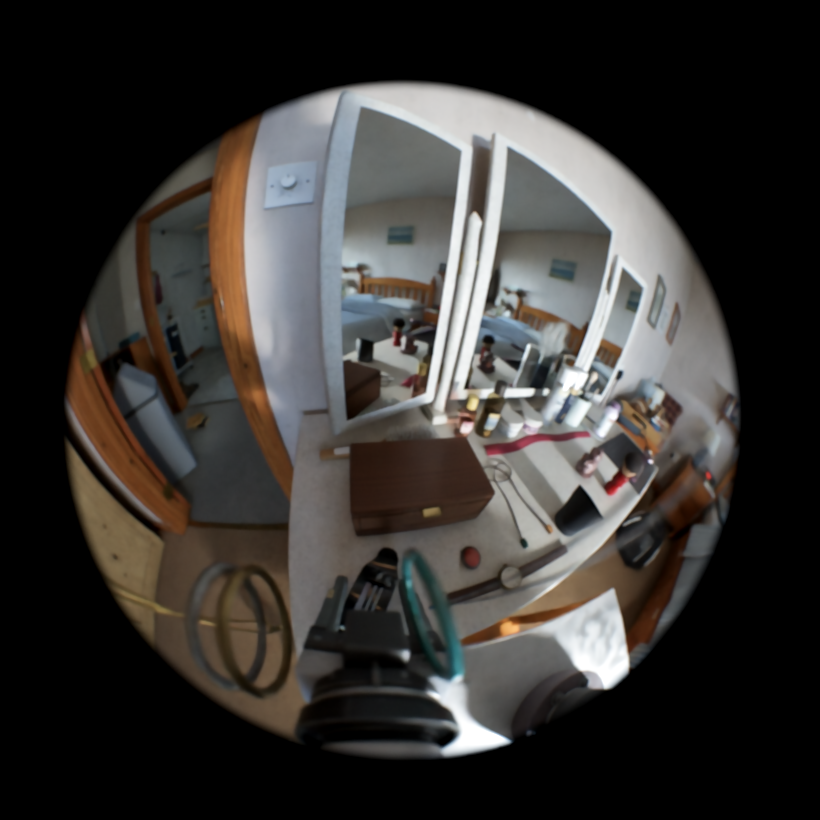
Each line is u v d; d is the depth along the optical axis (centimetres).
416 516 23.5
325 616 10.6
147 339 89.9
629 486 32.7
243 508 91.6
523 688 10.8
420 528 26.5
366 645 5.9
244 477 107.2
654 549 51.9
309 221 22.4
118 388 40.8
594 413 60.1
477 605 18.5
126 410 48.2
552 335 40.2
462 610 18.1
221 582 57.1
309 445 37.1
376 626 7.5
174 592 39.9
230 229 17.1
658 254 27.2
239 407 159.7
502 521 28.2
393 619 8.2
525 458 39.4
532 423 44.2
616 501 29.7
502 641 18.9
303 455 35.0
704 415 55.5
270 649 41.2
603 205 20.3
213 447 119.8
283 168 13.5
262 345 33.7
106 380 64.9
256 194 15.6
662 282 35.9
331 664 5.4
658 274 34.4
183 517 69.7
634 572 59.7
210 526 76.7
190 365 229.3
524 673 13.2
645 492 112.2
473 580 21.2
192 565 56.4
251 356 32.5
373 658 5.5
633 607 41.0
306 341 36.1
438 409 45.6
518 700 9.0
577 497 25.0
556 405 44.1
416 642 8.0
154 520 56.6
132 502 44.2
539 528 26.9
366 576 18.1
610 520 26.3
